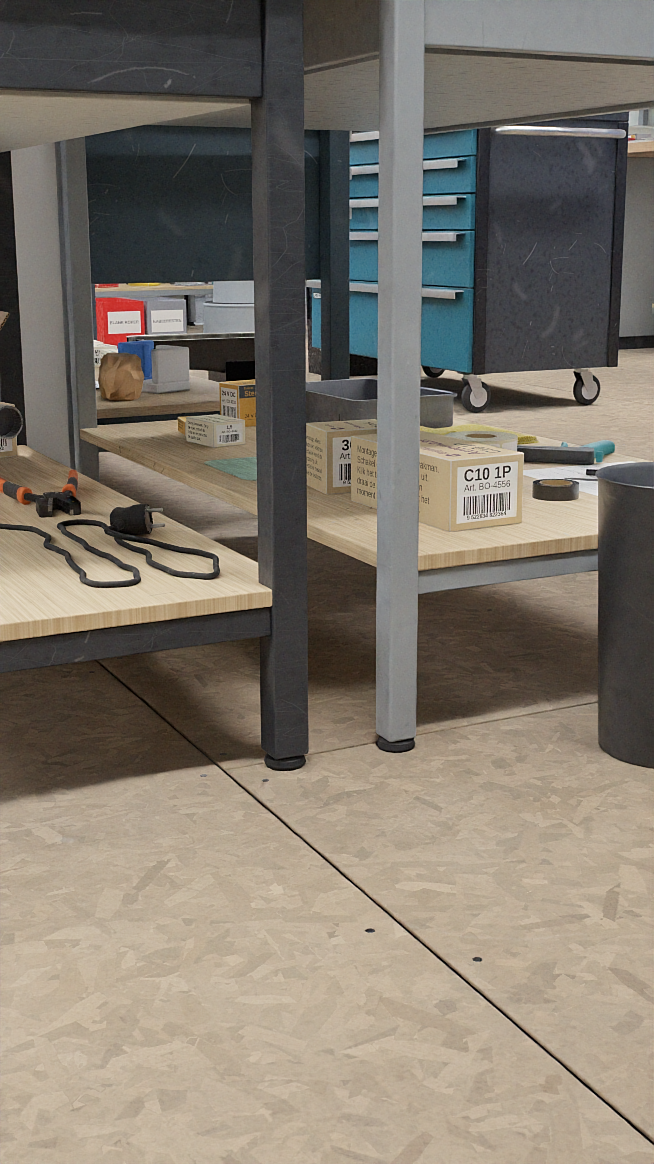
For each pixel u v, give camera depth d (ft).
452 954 3.699
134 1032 3.346
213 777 4.895
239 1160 2.886
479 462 5.347
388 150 4.632
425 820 4.533
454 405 15.012
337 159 9.142
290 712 4.902
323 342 9.490
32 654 4.460
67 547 5.424
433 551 5.037
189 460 7.023
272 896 4.023
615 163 14.306
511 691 5.786
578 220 14.256
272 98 4.395
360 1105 3.065
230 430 7.459
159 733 5.322
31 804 4.672
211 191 8.973
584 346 14.621
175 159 8.825
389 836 4.416
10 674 6.032
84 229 7.904
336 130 9.095
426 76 5.427
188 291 25.531
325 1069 3.196
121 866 4.216
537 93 6.143
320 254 9.388
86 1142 2.945
